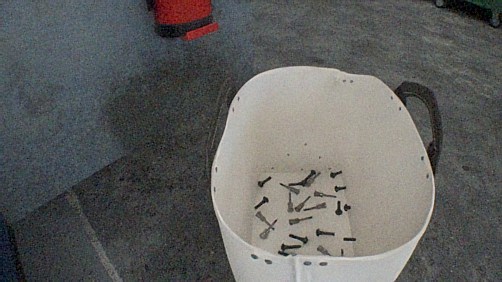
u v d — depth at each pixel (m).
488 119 0.932
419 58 1.329
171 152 0.850
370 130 0.571
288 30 1.599
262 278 0.306
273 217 0.666
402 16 1.894
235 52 0.983
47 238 0.613
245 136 0.569
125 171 0.794
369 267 0.273
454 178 0.731
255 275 0.308
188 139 0.894
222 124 0.948
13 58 0.491
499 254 0.531
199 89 0.948
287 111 0.635
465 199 0.669
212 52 0.910
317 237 0.620
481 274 0.502
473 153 0.797
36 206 0.681
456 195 0.681
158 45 0.757
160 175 0.781
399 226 0.399
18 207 0.637
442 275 0.520
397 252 0.262
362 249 0.536
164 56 0.789
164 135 0.914
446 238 0.587
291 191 0.715
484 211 0.630
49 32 0.527
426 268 0.538
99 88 0.688
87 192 0.733
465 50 1.453
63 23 0.542
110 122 0.759
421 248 0.576
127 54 0.702
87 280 0.540
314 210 0.676
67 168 0.715
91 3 0.567
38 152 0.629
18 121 0.558
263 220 0.651
